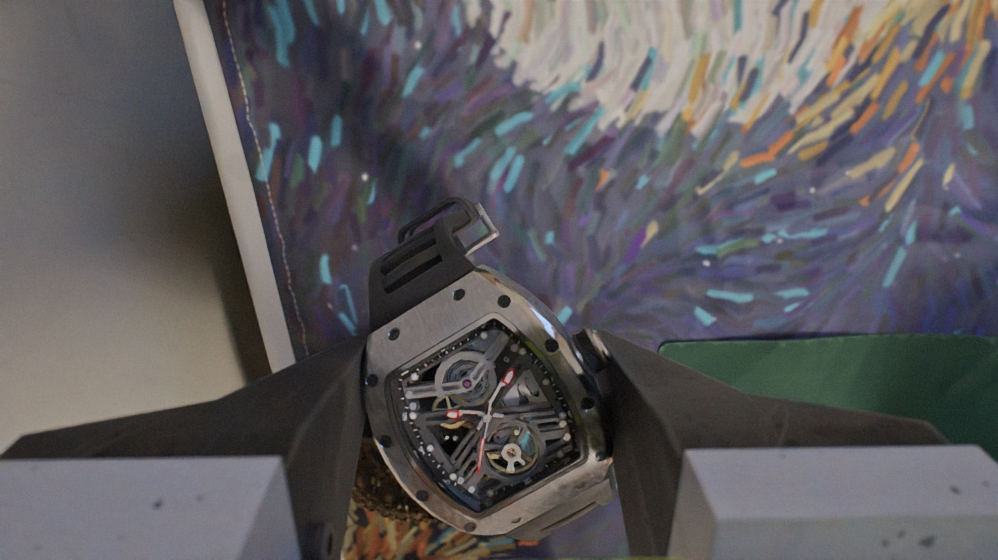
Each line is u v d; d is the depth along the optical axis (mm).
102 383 276
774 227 240
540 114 222
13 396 228
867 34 213
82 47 282
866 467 73
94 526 64
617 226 239
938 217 240
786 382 263
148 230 321
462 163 229
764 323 257
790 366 260
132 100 317
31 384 236
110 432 81
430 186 232
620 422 110
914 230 242
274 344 259
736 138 227
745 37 213
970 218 241
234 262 418
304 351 259
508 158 228
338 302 250
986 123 226
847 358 261
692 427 83
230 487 69
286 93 218
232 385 400
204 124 391
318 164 228
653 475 89
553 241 241
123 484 69
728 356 260
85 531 63
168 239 339
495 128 224
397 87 218
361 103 220
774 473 71
